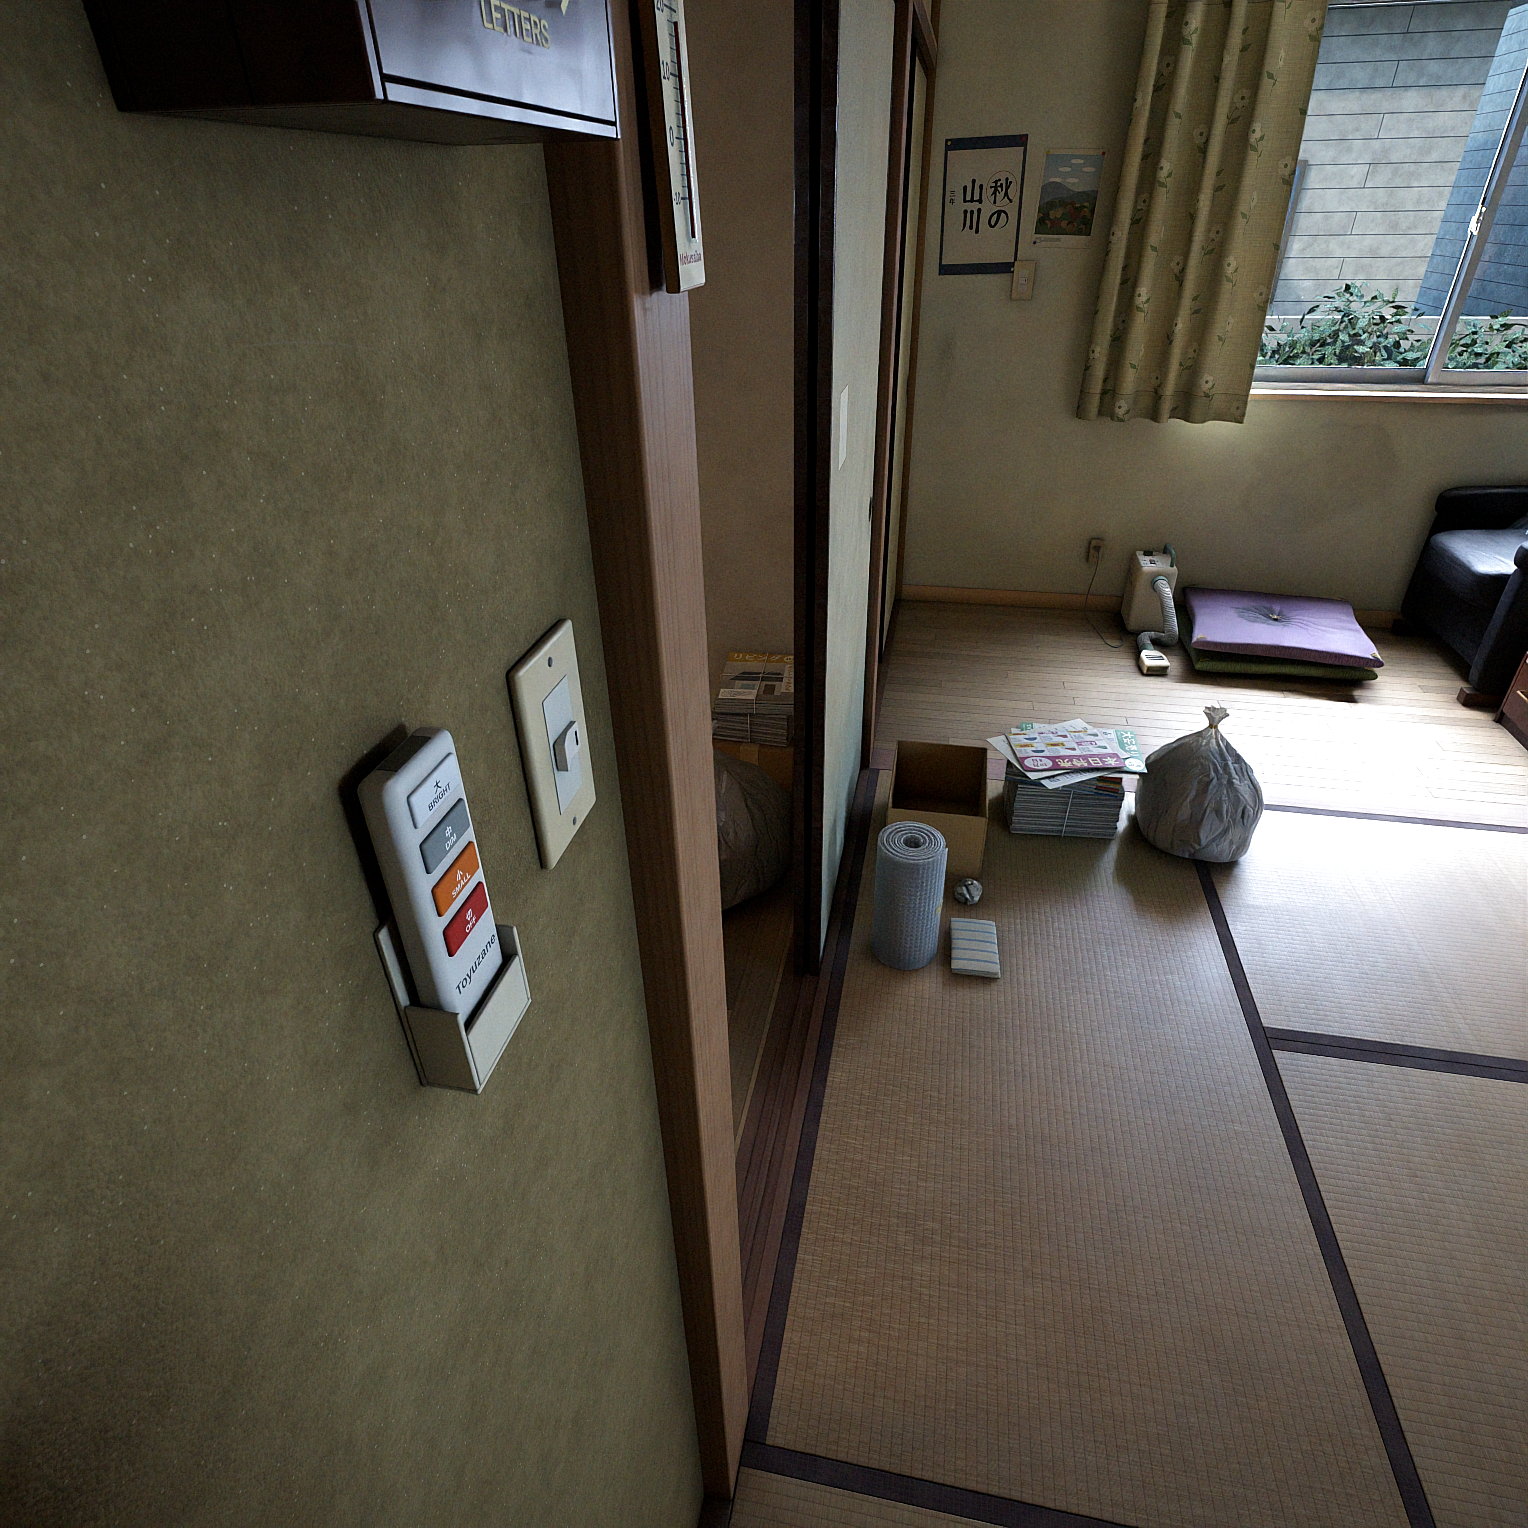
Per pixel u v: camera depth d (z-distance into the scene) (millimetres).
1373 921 2104
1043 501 3525
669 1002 709
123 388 221
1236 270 2930
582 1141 598
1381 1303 1381
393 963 354
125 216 218
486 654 412
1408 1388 1282
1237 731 2853
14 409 196
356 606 317
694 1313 951
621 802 615
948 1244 1469
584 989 576
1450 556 3021
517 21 259
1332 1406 1265
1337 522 3359
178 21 201
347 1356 352
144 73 208
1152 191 2875
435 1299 418
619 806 612
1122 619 3620
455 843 353
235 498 259
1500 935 2058
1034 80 2869
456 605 382
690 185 463
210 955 265
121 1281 244
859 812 2508
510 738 443
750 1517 1169
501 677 428
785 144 1938
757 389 2208
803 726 1653
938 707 3018
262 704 277
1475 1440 1228
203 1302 274
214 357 247
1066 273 3121
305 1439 331
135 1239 247
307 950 307
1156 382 3181
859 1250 1463
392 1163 372
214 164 242
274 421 271
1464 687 2975
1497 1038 1809
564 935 535
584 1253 622
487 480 399
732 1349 1071
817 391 1353
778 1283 1420
